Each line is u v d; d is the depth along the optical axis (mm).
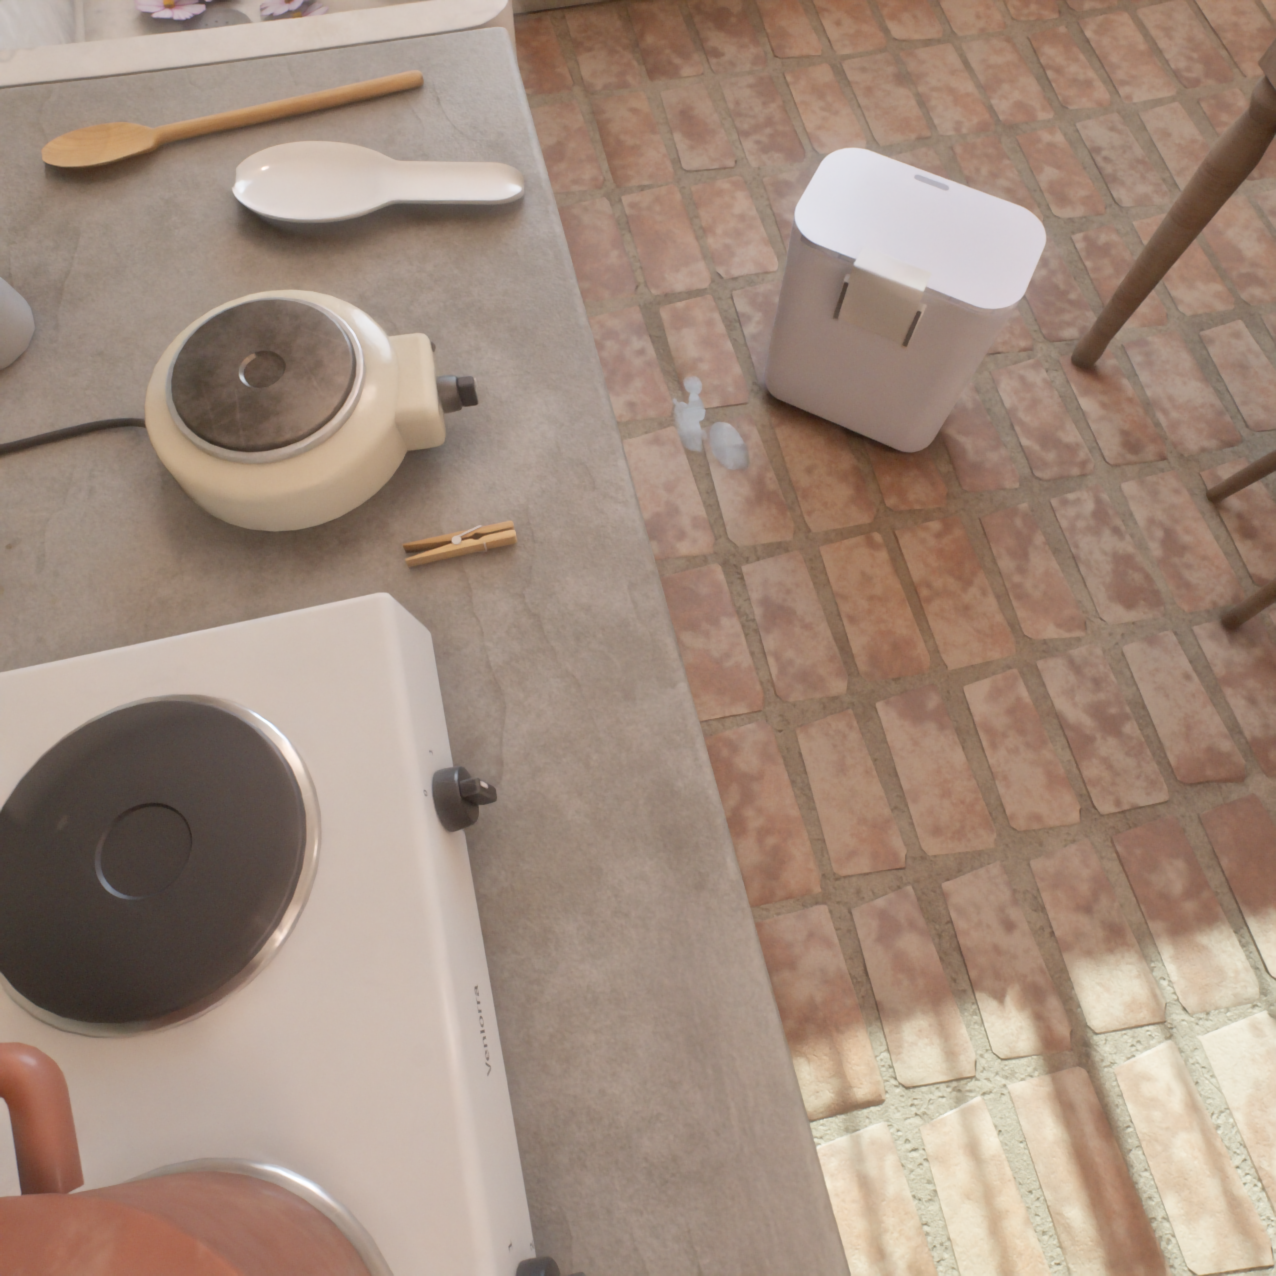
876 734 1473
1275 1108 1279
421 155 705
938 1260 1203
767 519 1615
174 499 586
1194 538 1619
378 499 589
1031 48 2100
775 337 1563
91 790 430
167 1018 399
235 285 653
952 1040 1301
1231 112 2027
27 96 717
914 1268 1197
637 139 1964
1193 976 1341
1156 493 1654
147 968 401
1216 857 1410
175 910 410
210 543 574
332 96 712
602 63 2051
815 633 1535
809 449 1673
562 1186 446
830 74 2053
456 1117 390
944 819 1421
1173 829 1422
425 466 599
